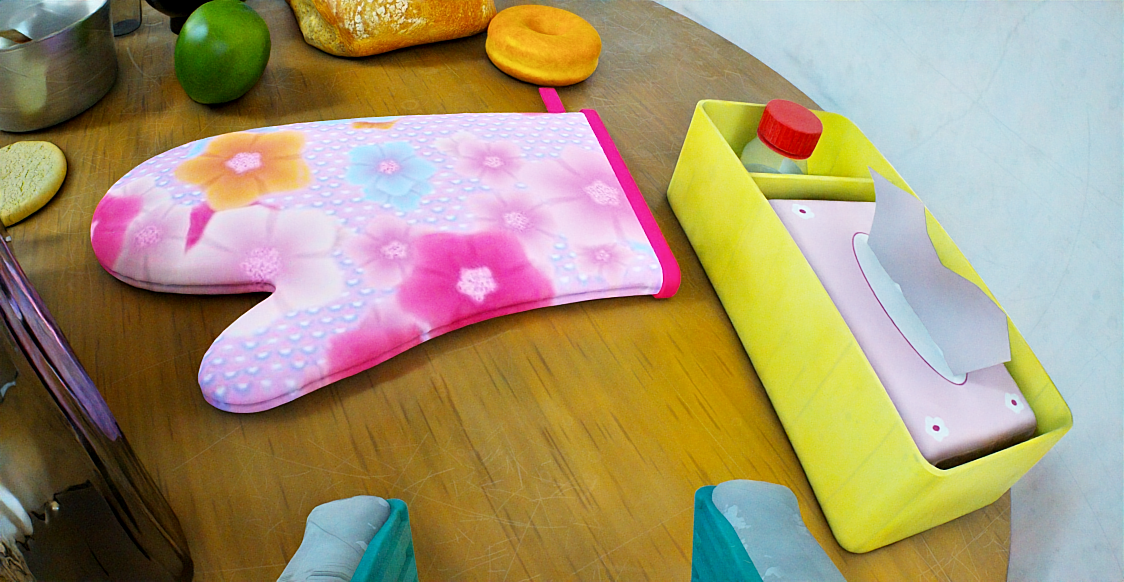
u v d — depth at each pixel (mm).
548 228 379
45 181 350
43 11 428
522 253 362
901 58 547
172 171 355
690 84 593
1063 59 407
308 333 300
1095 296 423
